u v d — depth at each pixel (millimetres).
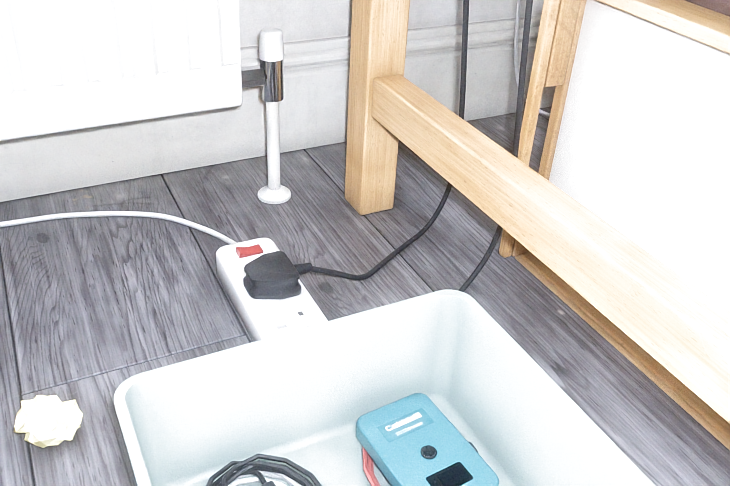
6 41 641
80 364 623
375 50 742
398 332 554
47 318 671
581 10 638
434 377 595
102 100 703
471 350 557
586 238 515
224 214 837
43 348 637
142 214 820
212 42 723
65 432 539
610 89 632
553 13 626
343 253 783
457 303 561
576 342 680
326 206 863
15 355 630
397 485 503
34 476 525
